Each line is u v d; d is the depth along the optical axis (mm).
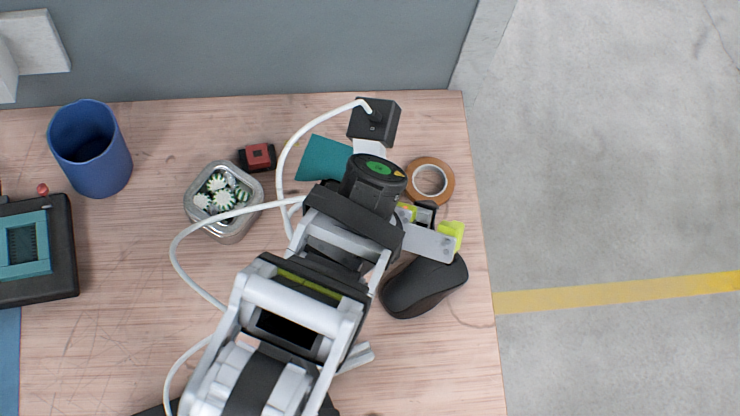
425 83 983
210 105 958
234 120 953
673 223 1832
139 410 815
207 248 890
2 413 794
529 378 1660
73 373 821
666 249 1805
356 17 836
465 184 952
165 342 846
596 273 1765
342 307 507
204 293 576
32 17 749
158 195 908
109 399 816
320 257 669
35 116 930
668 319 1740
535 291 1733
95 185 860
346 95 981
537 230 1790
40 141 918
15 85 818
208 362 475
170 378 698
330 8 816
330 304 518
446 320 887
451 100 993
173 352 843
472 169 960
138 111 946
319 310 483
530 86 1932
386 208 701
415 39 887
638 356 1700
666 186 1868
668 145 1912
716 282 1784
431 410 847
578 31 2013
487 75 1931
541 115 1904
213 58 883
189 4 783
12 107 929
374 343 869
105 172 845
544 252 1772
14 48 793
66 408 806
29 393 807
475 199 946
